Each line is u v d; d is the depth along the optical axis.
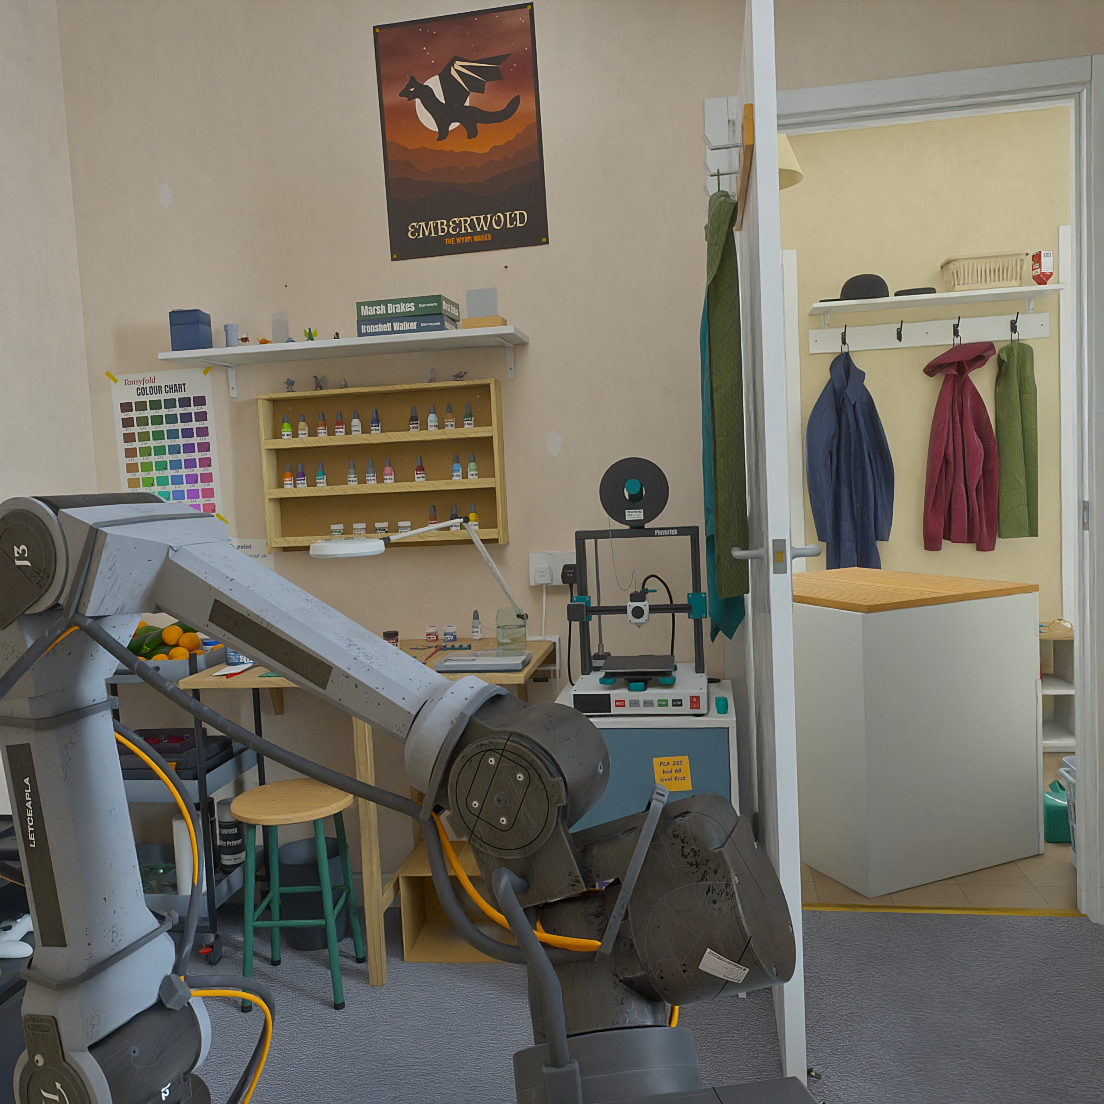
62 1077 0.507
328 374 2.623
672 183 2.437
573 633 2.571
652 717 2.151
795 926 1.733
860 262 4.077
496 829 0.407
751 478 2.216
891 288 4.065
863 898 2.610
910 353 4.074
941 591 2.736
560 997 0.322
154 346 2.698
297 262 2.612
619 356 2.493
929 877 2.678
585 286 2.493
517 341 2.480
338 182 2.576
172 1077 0.553
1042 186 3.941
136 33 2.634
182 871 2.427
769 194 1.640
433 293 2.559
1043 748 3.815
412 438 2.522
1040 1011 2.042
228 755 2.628
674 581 2.517
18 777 0.524
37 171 2.561
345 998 2.231
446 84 2.508
